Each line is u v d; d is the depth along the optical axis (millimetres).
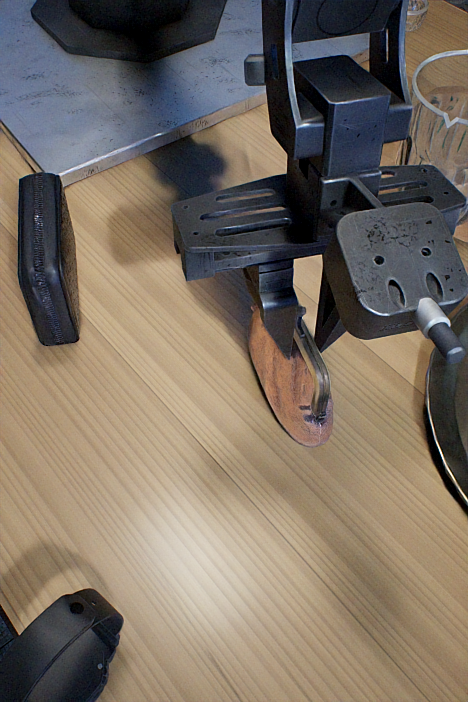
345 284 267
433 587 406
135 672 375
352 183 297
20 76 685
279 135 304
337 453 457
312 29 281
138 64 704
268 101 308
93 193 608
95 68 697
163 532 422
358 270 262
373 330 269
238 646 384
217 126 671
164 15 725
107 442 459
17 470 445
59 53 712
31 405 475
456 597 403
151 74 694
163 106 662
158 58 709
